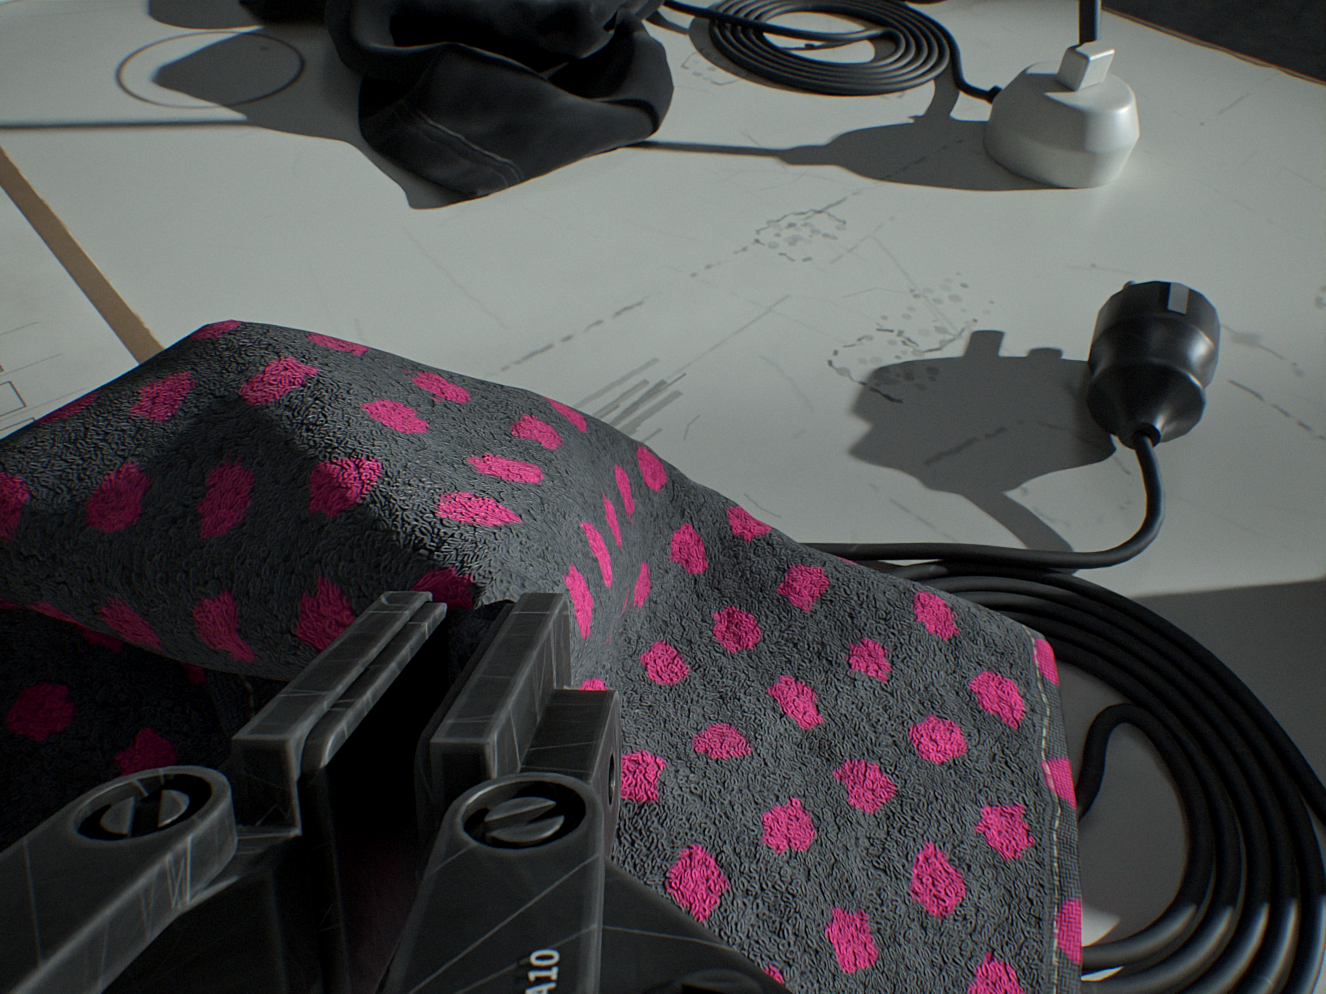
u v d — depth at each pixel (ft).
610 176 1.195
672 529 0.696
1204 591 0.806
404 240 1.070
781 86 1.403
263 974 0.250
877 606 0.683
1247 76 1.550
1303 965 0.590
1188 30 8.551
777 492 0.848
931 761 0.621
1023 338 1.028
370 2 1.237
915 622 0.681
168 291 0.979
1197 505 0.875
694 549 0.699
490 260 1.055
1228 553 0.837
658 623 0.662
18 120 1.185
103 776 0.557
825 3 1.596
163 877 0.220
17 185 1.070
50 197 1.078
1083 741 0.700
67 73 1.276
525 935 0.194
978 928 0.562
